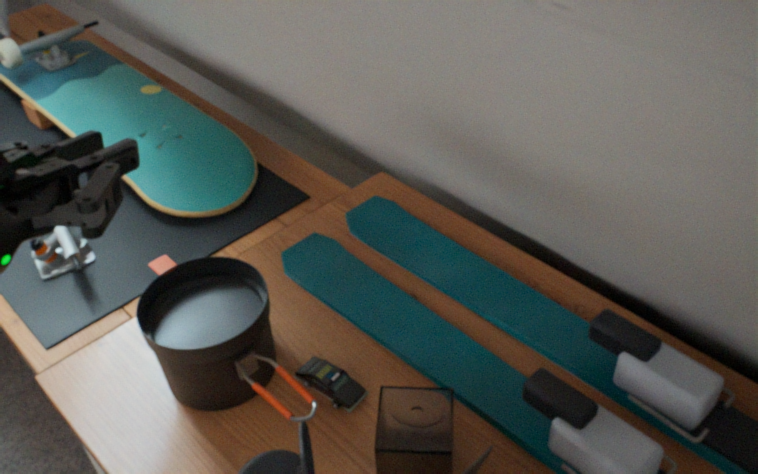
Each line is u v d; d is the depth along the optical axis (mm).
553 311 919
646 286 836
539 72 381
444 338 896
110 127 1282
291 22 646
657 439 786
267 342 839
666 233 542
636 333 801
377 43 531
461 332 902
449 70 482
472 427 809
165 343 809
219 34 1027
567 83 371
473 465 583
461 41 411
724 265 527
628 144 403
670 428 781
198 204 1157
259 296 855
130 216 1188
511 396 823
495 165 699
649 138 375
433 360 870
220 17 872
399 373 871
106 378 887
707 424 770
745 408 811
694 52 263
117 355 914
